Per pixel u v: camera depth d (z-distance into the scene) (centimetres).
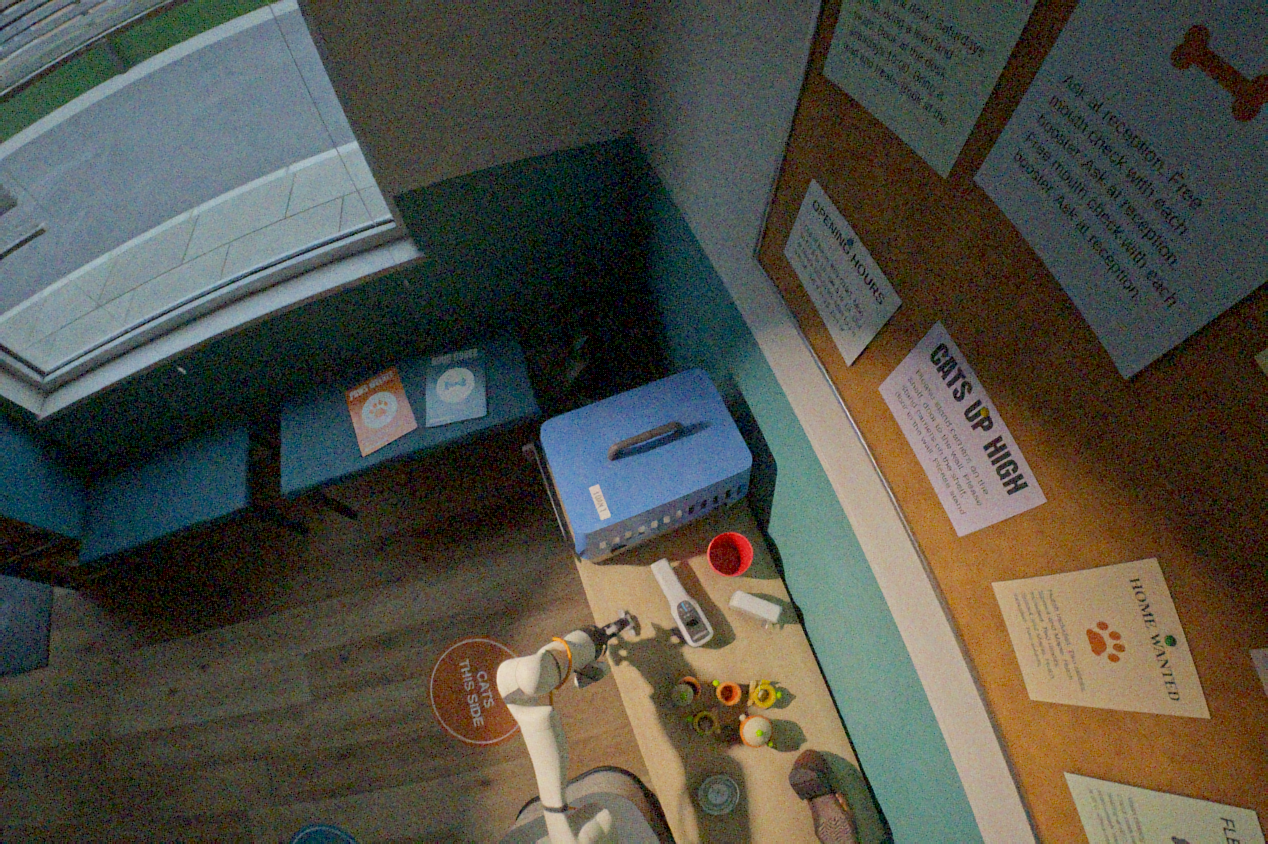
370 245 132.0
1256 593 18.0
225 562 158.5
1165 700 24.6
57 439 113.7
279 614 151.7
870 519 70.3
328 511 172.2
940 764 62.2
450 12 78.7
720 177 83.9
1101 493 30.1
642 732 97.3
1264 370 16.2
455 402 146.9
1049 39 22.4
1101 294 26.1
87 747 112.3
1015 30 24.3
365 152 106.2
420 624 155.5
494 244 141.4
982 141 31.8
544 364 206.2
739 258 88.3
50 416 102.9
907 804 75.3
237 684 137.1
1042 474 36.1
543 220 140.6
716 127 78.1
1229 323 18.0
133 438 134.8
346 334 146.9
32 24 36.3
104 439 126.9
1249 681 18.1
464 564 166.6
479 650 152.8
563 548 171.1
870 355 57.7
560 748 69.6
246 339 127.9
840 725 97.9
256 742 128.3
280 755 127.6
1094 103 21.5
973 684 52.2
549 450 97.2
